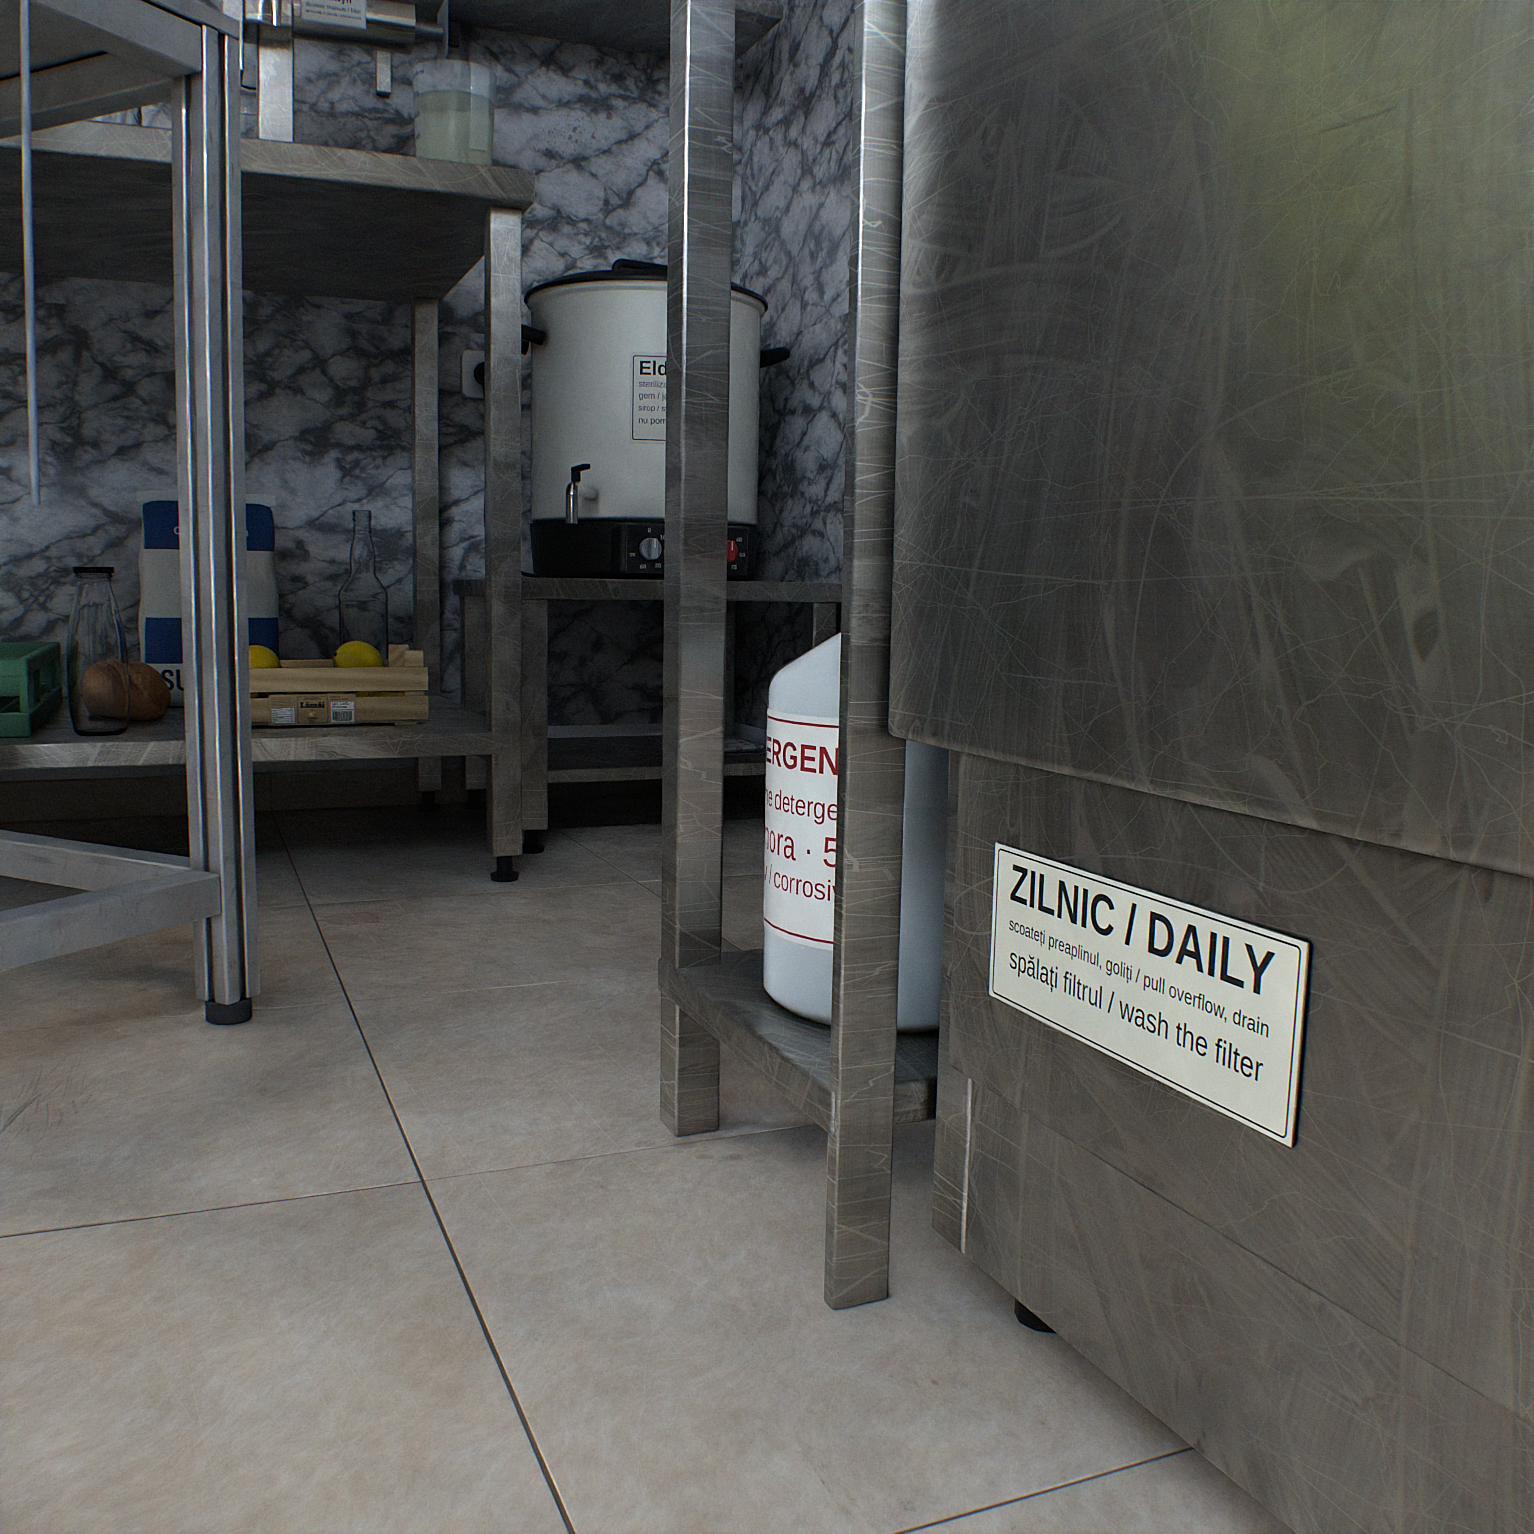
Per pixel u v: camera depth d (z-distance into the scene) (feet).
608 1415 2.121
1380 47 1.308
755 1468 1.996
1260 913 1.626
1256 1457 1.720
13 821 7.141
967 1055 2.257
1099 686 1.767
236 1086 3.481
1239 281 1.504
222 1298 2.441
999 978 2.149
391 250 6.343
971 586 2.044
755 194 8.058
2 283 6.814
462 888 5.823
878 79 2.187
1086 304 1.760
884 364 2.254
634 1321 2.402
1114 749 1.743
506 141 7.690
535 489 7.001
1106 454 1.736
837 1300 2.447
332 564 7.620
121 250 6.337
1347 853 1.499
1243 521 1.515
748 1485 1.957
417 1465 1.985
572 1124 3.291
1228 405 1.529
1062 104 1.788
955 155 2.037
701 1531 1.855
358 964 4.633
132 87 3.719
